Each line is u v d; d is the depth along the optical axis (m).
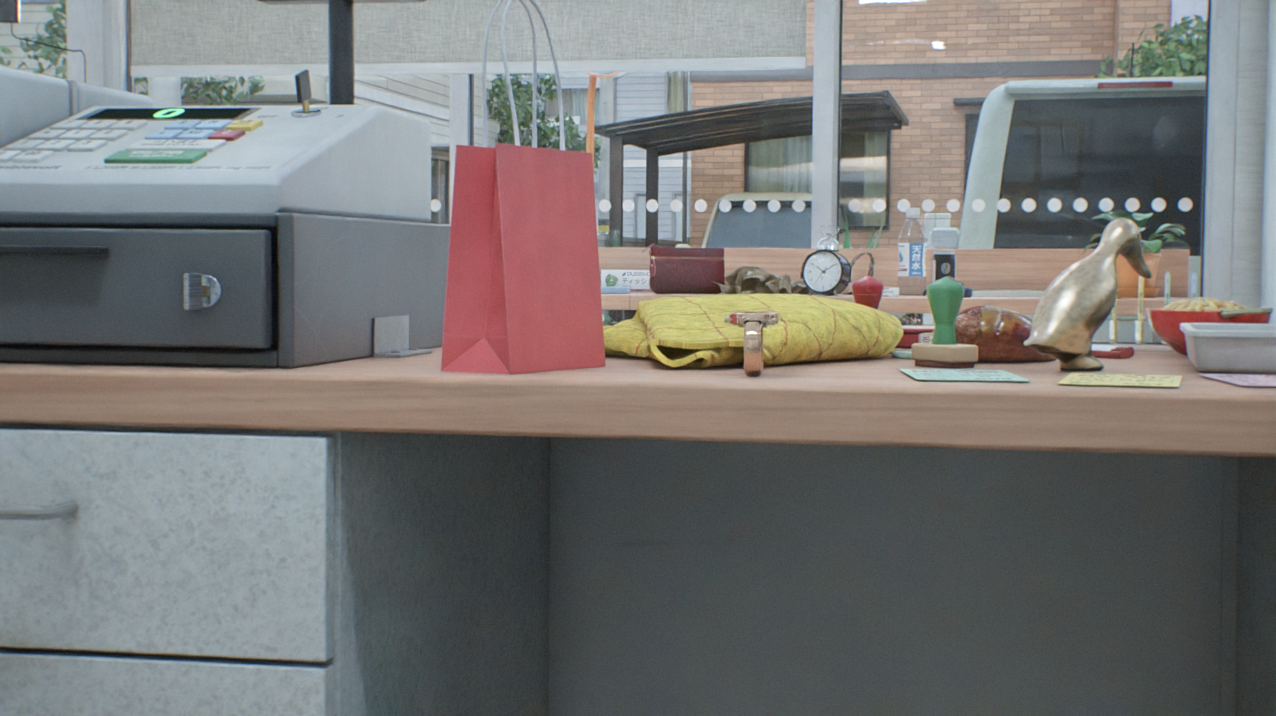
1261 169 4.307
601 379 1.154
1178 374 1.252
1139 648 1.644
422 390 1.163
